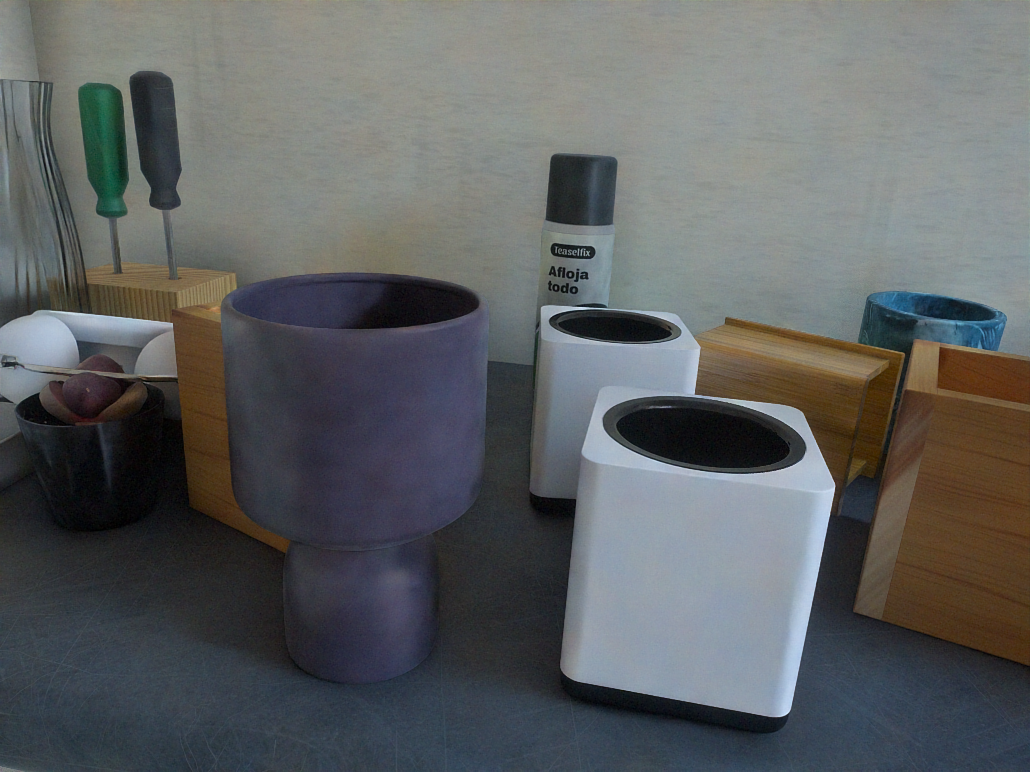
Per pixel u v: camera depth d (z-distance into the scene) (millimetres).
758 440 289
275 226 663
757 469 244
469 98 599
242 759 255
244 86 630
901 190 559
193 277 625
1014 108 530
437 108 606
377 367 226
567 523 400
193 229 679
